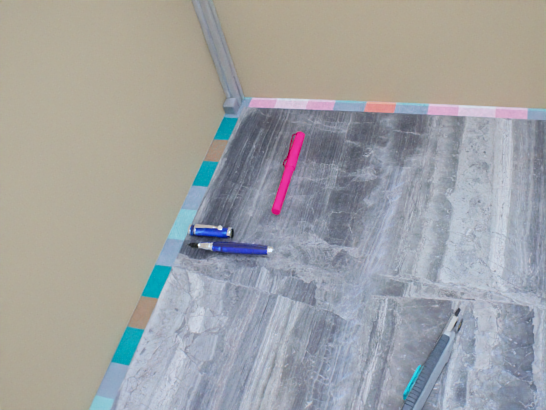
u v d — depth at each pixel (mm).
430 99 869
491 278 684
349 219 775
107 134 673
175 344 712
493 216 735
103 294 692
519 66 785
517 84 808
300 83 912
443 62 813
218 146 908
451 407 605
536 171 764
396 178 802
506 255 699
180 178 836
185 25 811
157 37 750
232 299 736
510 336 638
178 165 828
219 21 860
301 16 817
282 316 708
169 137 799
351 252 744
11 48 528
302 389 648
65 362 637
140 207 749
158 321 737
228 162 881
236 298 735
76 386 657
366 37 815
